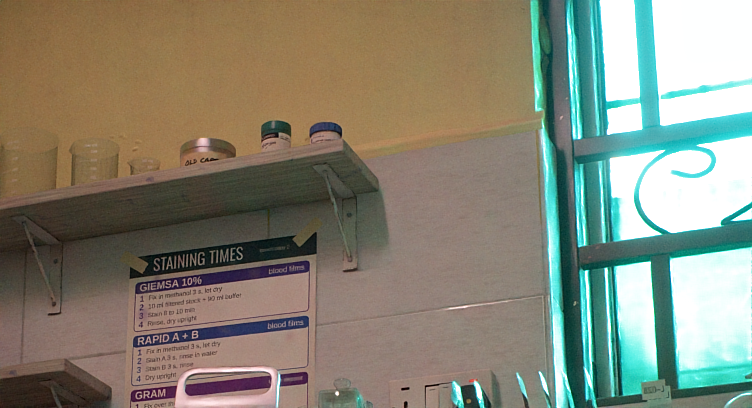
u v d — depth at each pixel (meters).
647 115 2.640
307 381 2.635
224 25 2.876
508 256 2.574
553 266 2.572
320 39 2.802
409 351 2.590
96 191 2.684
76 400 2.742
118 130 2.897
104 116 2.915
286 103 2.795
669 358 2.527
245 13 2.867
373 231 2.665
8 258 2.896
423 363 2.577
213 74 2.858
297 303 2.676
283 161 2.581
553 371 2.503
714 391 2.487
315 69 2.791
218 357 2.701
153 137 2.868
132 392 2.740
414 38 2.742
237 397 2.107
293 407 2.632
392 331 2.609
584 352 2.575
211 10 2.894
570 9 2.783
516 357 2.527
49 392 2.715
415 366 2.580
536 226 2.570
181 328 2.739
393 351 2.600
